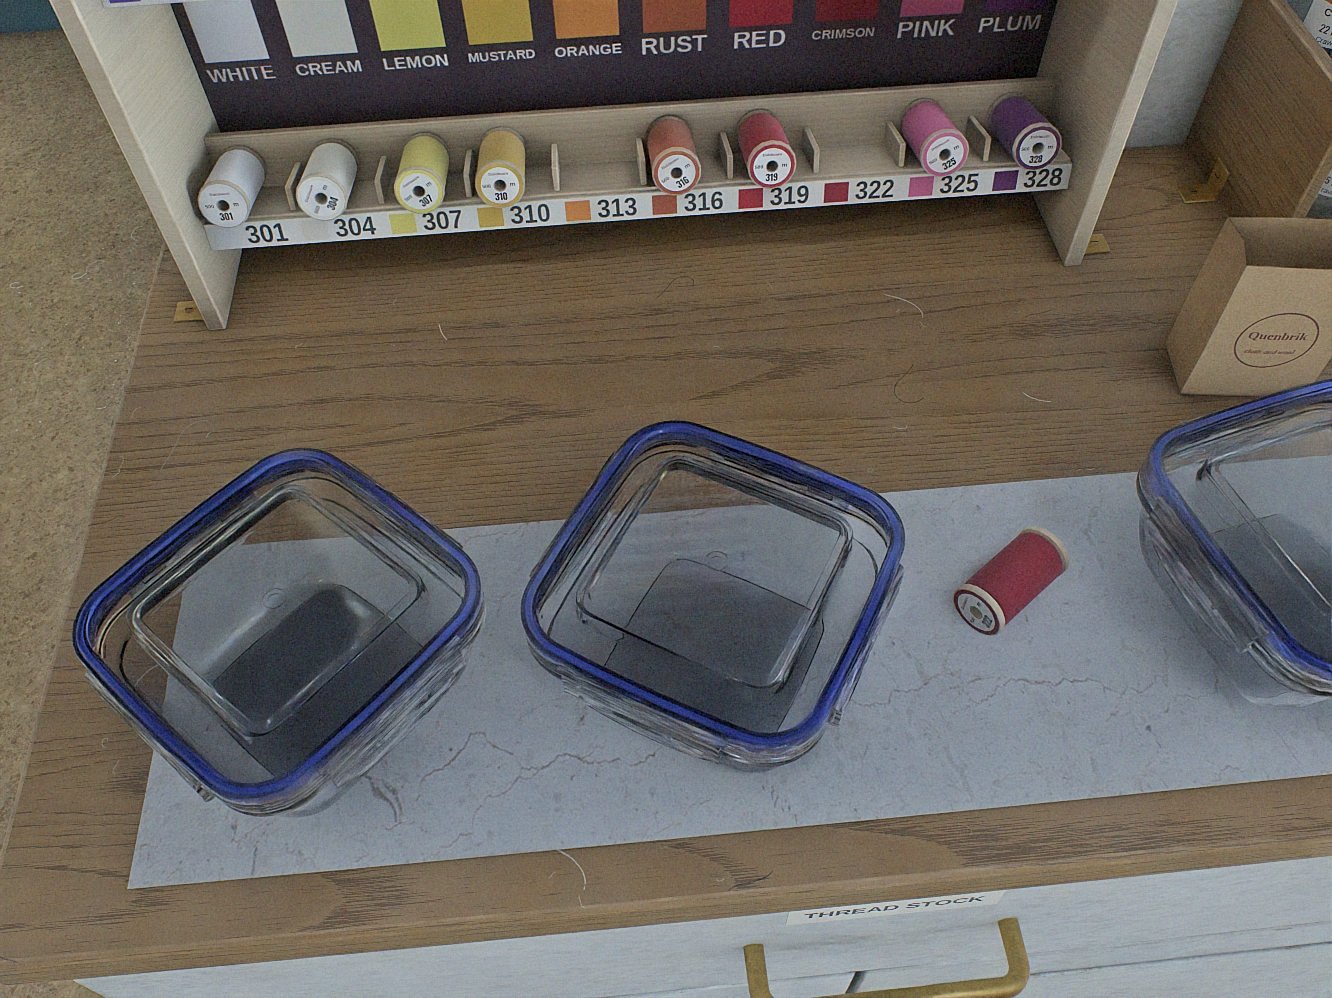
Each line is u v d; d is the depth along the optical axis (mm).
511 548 618
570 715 558
